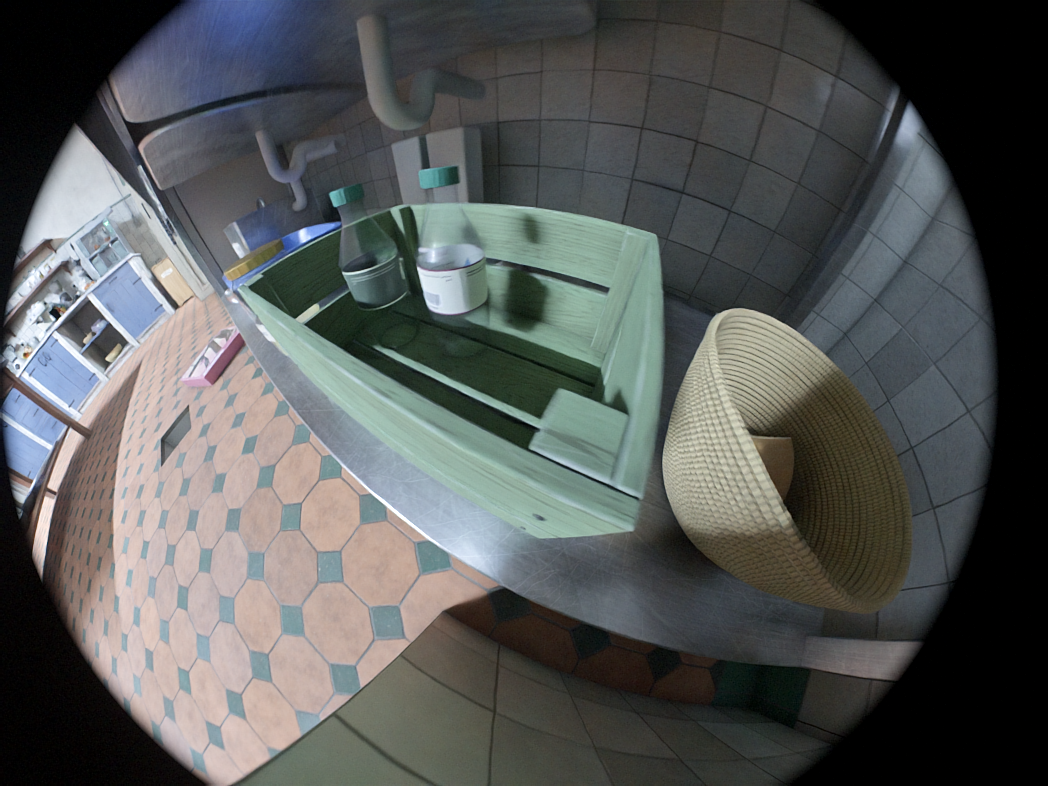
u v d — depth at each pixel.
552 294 0.285
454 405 0.240
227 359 0.611
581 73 0.203
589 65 0.186
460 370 0.270
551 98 0.260
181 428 0.467
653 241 0.158
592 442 0.053
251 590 0.216
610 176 0.333
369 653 0.197
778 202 0.187
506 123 0.329
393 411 0.065
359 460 0.209
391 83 0.134
